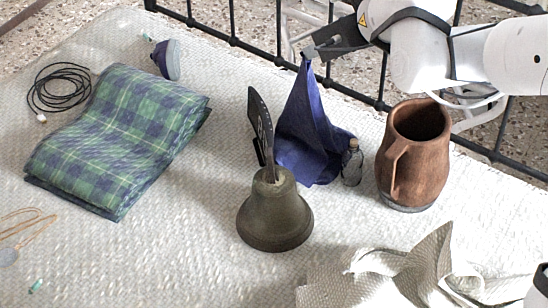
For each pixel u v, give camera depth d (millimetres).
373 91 2372
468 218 1310
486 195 1336
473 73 942
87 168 1325
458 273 1072
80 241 1282
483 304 1114
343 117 1496
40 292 1210
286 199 1209
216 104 1527
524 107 2313
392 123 1219
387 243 1262
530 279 1065
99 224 1298
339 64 2470
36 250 1257
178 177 1376
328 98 1590
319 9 2346
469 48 928
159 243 1267
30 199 1339
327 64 1682
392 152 1176
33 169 1350
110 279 1226
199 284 1209
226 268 1230
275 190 1199
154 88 1433
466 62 926
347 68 2455
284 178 1215
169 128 1397
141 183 1328
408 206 1283
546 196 1336
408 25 913
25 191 1352
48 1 2689
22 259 1255
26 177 1366
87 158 1339
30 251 1256
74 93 1531
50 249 1259
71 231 1298
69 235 1280
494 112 1963
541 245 1254
